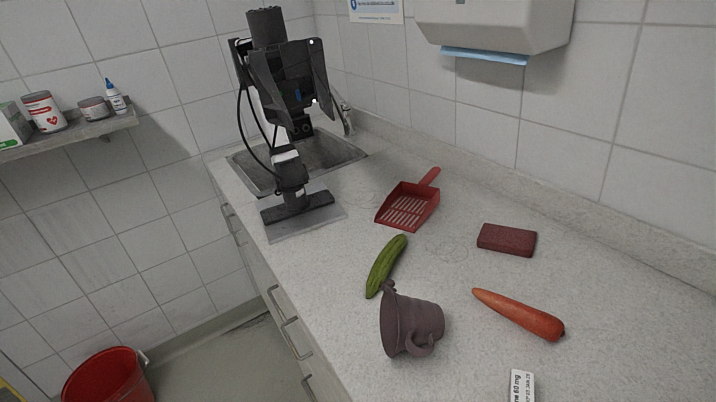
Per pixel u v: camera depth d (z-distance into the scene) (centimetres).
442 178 106.1
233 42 84.5
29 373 146.7
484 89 87.8
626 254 71.8
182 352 178.6
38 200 125.5
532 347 58.2
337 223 94.5
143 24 121.1
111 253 144.6
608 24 60.5
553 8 60.4
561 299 65.1
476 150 97.9
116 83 123.7
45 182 124.5
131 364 157.7
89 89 120.6
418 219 87.5
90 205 134.2
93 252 141.1
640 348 55.6
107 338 157.5
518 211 88.1
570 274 69.6
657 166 62.2
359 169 118.1
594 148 70.3
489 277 71.9
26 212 125.1
